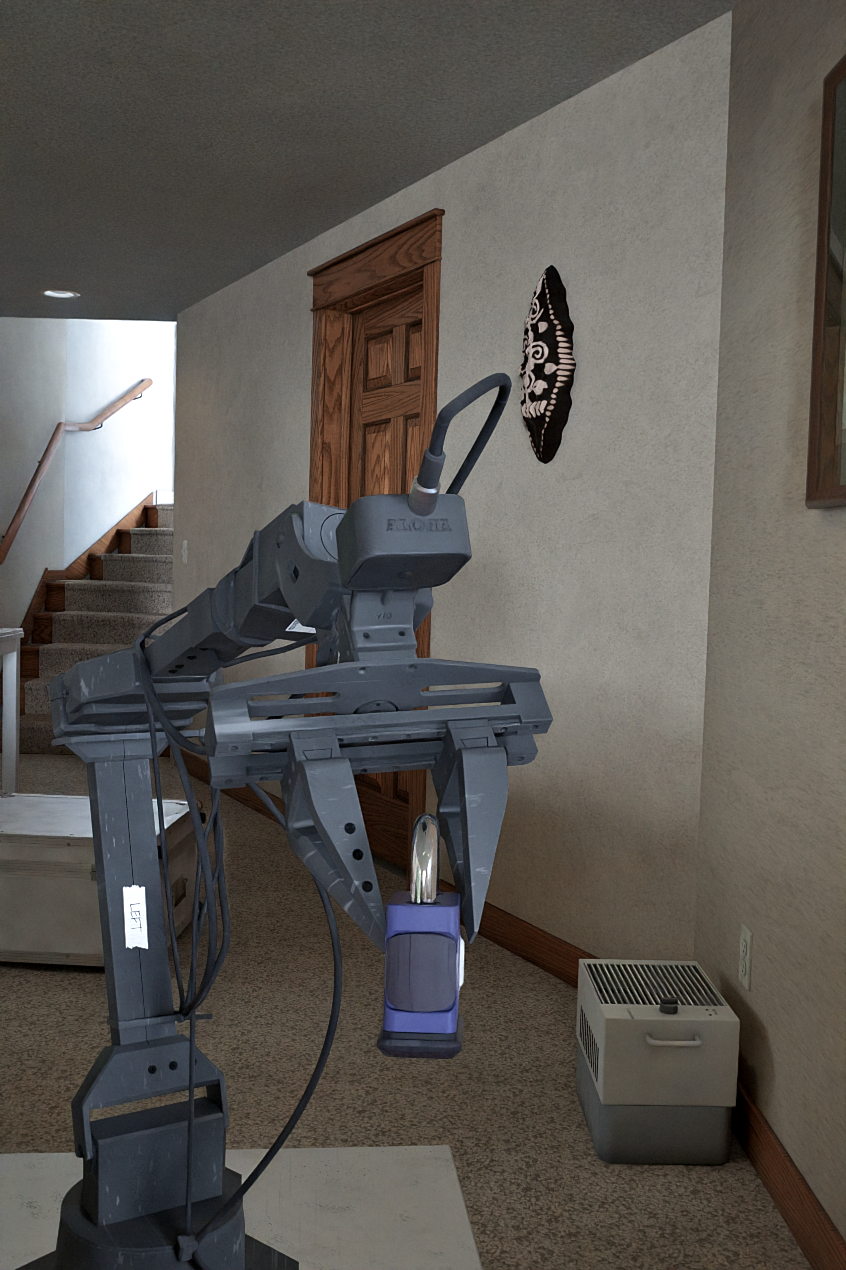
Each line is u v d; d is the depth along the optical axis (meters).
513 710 0.553
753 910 2.387
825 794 2.005
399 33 2.895
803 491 2.156
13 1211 0.984
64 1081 2.584
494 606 3.623
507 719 0.553
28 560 7.363
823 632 2.036
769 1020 2.266
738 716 2.530
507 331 3.553
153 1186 0.834
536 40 2.912
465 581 3.773
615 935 3.112
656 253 2.957
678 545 2.892
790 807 2.181
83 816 3.471
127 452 8.602
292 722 0.524
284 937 3.607
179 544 6.378
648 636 2.992
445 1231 0.974
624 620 3.075
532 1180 2.226
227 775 0.529
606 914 3.146
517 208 3.503
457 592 3.817
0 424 6.780
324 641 0.568
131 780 0.898
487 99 3.297
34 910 3.238
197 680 0.818
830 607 2.006
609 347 3.124
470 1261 0.933
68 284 5.755
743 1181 2.241
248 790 5.439
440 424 0.457
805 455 2.150
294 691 0.531
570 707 3.283
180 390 6.354
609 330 3.124
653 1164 2.292
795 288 2.228
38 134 3.670
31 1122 2.394
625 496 3.069
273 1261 0.910
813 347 2.021
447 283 3.864
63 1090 2.541
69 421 8.109
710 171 2.786
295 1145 2.334
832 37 2.060
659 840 2.958
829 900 1.973
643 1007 2.330
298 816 0.531
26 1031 2.846
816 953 2.026
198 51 3.030
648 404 2.987
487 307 3.651
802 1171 2.061
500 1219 2.090
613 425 3.111
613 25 2.818
